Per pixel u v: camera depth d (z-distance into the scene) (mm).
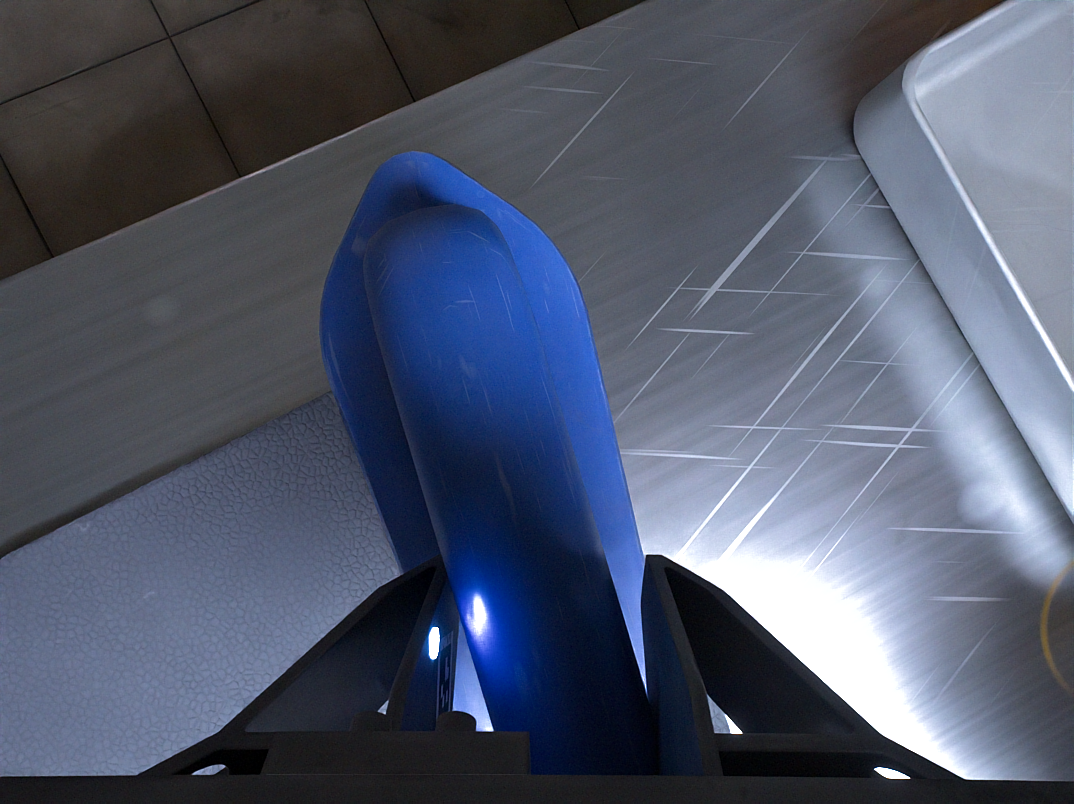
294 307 189
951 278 197
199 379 186
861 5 209
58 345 183
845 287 206
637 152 201
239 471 182
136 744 178
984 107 209
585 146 199
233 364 187
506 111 197
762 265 204
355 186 192
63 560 177
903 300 208
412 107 195
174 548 180
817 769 90
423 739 60
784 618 200
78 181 1021
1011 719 206
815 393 204
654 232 201
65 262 184
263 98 1053
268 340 188
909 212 198
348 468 185
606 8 1112
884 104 187
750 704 109
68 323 183
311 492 184
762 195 204
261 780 54
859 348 206
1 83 1016
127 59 1034
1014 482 209
